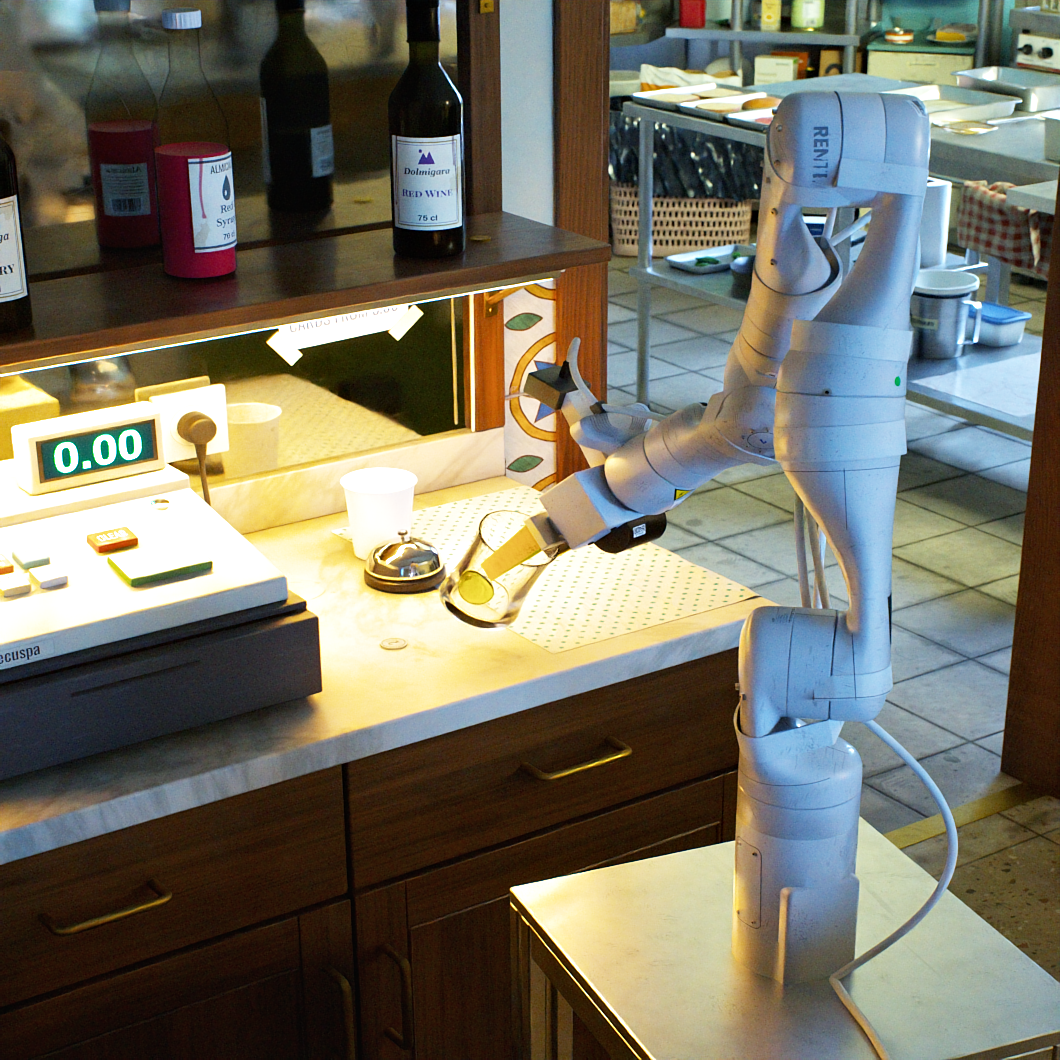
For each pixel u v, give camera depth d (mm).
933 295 4990
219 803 1949
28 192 2169
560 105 2488
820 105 1545
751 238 7202
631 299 6497
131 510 2081
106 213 2223
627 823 2250
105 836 1893
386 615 2228
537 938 1805
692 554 4591
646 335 5386
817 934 1690
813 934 1689
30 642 1877
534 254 2285
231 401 2385
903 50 6881
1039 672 3532
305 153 2327
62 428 2065
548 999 1864
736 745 2304
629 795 2240
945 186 5233
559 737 2155
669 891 1834
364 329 2447
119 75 2179
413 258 2272
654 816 2269
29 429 2058
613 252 7035
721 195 6791
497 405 2574
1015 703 3596
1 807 1850
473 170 2438
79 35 2141
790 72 7102
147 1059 2007
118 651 1918
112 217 2229
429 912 2138
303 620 1993
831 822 1650
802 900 1670
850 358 1562
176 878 1952
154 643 1936
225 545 2041
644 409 1974
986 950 1746
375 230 2390
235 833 1972
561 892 1833
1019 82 4973
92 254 2231
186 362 2336
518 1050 1898
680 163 6758
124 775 1904
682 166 6762
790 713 1619
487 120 2425
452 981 2192
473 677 2088
